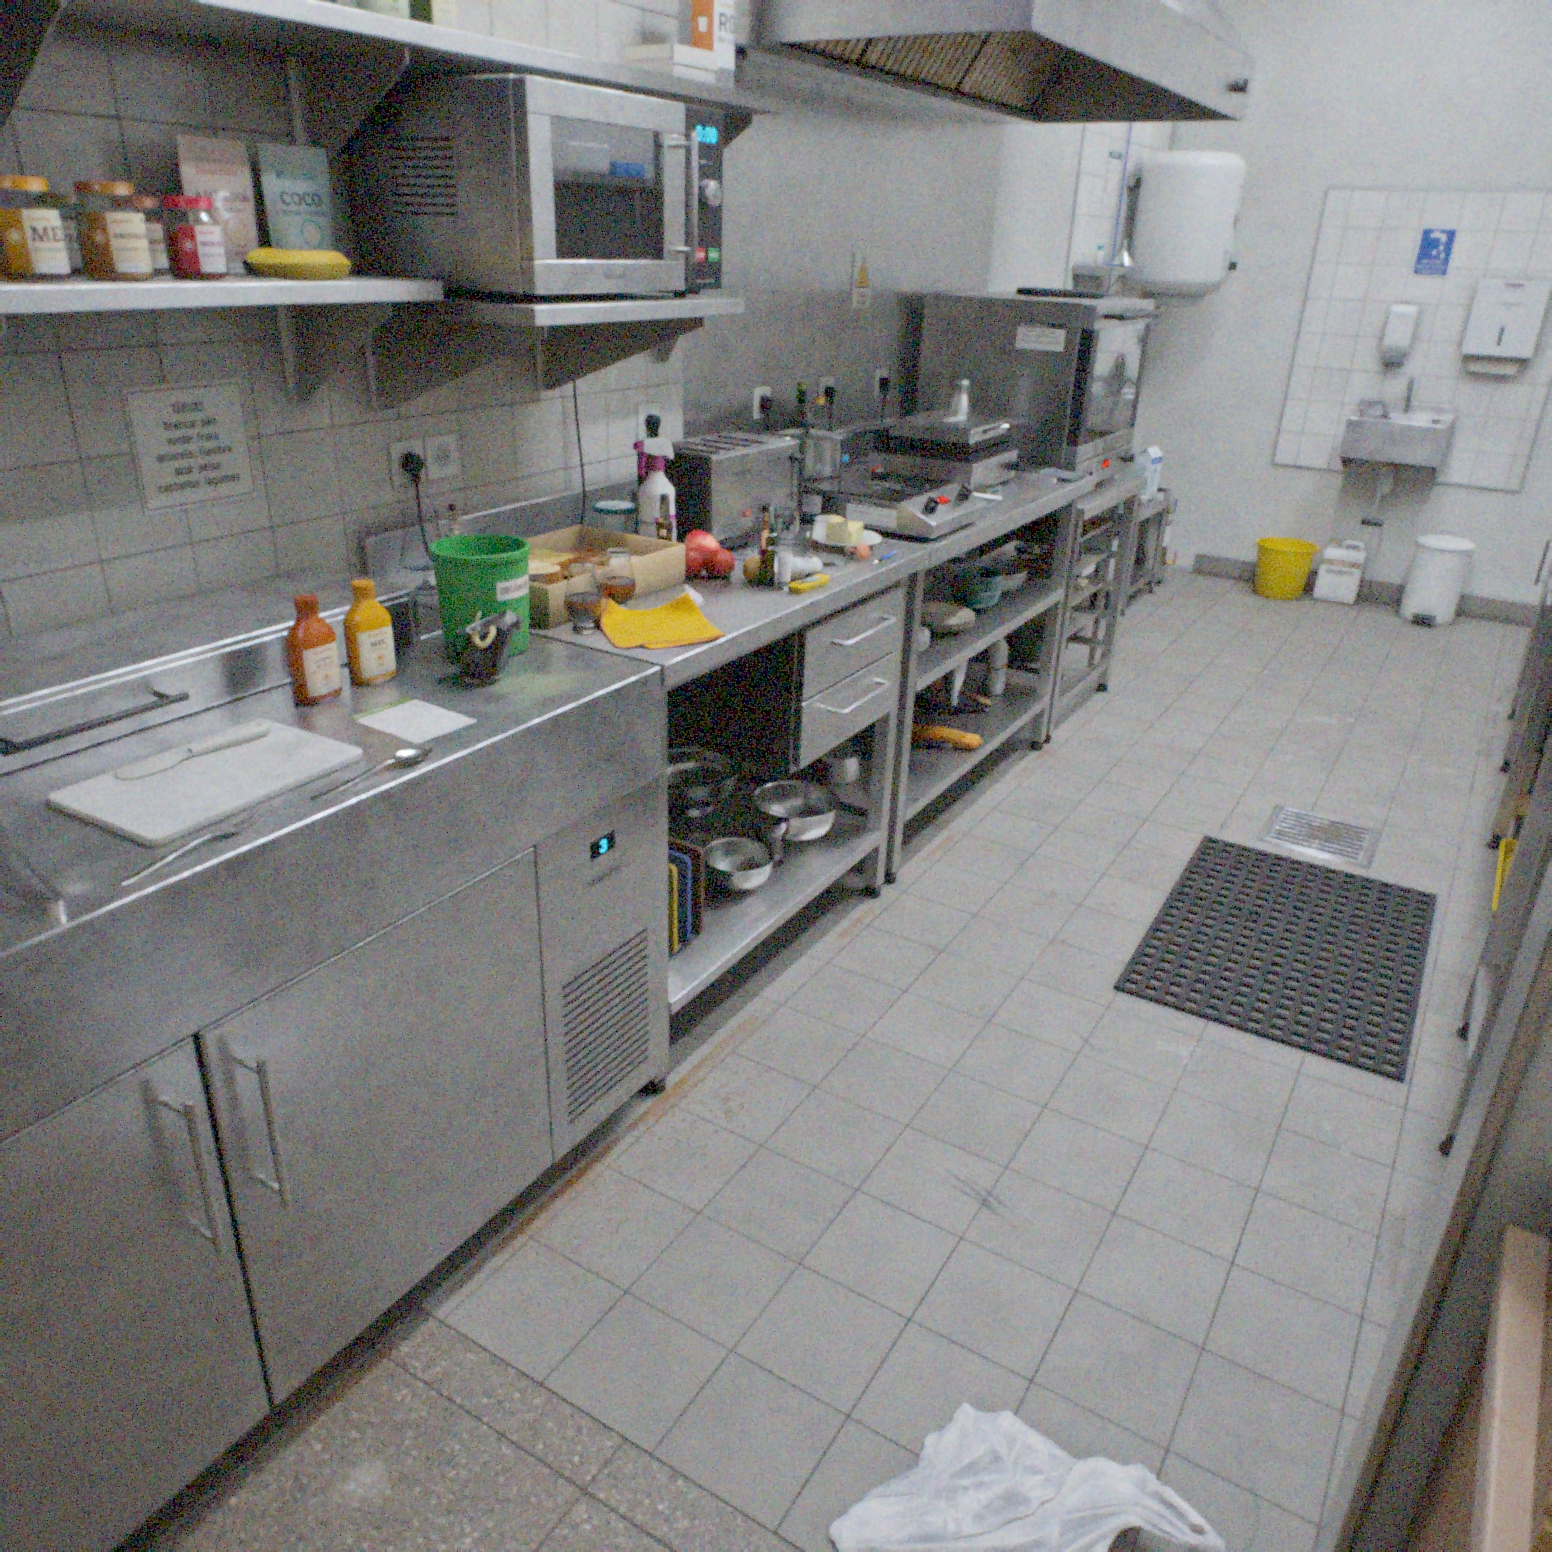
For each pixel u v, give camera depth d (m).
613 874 1.938
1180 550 6.228
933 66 3.289
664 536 2.397
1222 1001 2.670
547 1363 1.764
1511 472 5.342
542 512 2.564
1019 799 3.611
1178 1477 1.632
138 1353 1.355
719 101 2.303
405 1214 1.697
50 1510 1.306
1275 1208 2.098
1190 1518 1.555
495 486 2.452
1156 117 3.801
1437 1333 0.847
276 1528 1.528
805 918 2.940
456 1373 1.743
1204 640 5.149
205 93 1.759
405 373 2.086
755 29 2.520
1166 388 5.997
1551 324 5.089
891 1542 1.511
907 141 3.539
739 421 3.148
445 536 2.239
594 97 1.830
